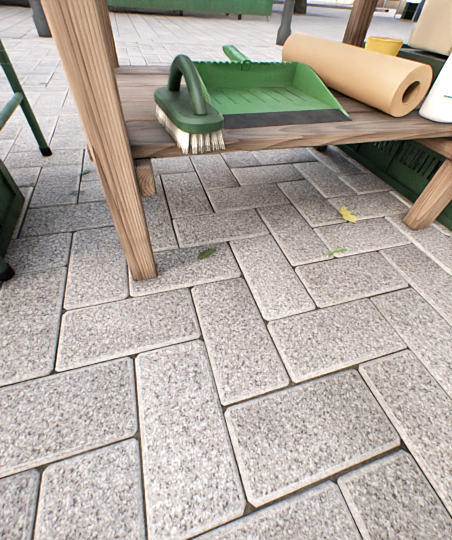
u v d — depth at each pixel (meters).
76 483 0.288
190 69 0.299
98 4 0.222
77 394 0.350
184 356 0.395
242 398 0.362
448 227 0.662
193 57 2.028
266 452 0.319
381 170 0.822
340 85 0.549
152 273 0.481
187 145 0.320
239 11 4.636
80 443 0.313
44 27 2.179
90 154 0.326
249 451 0.318
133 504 0.279
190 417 0.340
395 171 0.782
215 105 0.455
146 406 0.345
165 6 4.319
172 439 0.322
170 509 0.279
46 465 0.301
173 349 0.401
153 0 4.229
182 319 0.438
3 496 0.277
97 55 0.244
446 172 0.553
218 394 0.365
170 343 0.410
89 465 0.300
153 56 1.957
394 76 0.444
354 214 0.683
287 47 0.668
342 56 0.533
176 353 0.397
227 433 0.333
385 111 0.485
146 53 2.021
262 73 0.545
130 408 0.342
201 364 0.388
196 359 0.393
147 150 0.342
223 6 4.527
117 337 0.409
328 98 0.494
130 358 0.391
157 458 0.308
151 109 0.432
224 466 0.307
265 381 0.377
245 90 0.538
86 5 0.219
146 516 0.278
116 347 0.398
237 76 0.534
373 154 0.845
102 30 0.234
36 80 1.342
